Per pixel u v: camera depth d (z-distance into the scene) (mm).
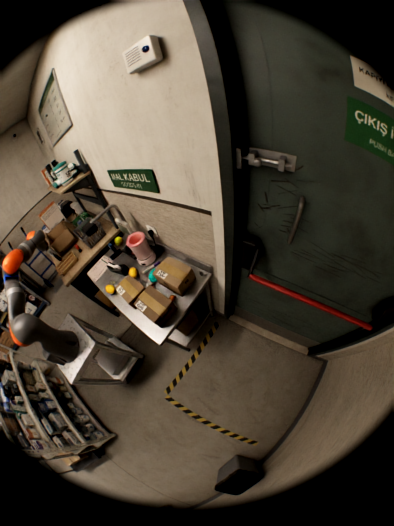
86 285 1261
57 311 1844
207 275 924
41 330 543
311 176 323
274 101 236
